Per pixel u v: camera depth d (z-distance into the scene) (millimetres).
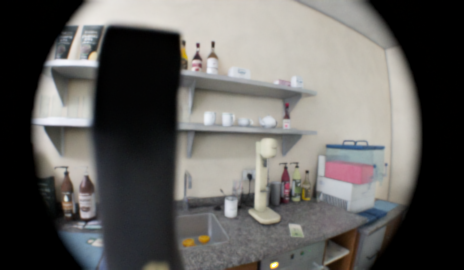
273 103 1521
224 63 1365
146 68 64
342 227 933
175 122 68
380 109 2148
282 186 1383
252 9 1459
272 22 1530
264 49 1495
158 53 66
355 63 1957
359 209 1316
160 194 66
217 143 1342
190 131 1224
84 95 1030
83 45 899
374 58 2138
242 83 1157
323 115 1733
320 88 1724
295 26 1626
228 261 679
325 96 1748
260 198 1135
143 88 64
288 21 1597
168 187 69
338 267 1152
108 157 59
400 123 2128
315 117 1693
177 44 69
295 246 798
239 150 1406
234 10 1399
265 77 1494
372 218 1169
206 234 1144
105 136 59
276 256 825
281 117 1549
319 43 1737
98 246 686
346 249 1118
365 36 2070
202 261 672
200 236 1065
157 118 65
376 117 2103
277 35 1546
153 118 64
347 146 1328
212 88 1290
